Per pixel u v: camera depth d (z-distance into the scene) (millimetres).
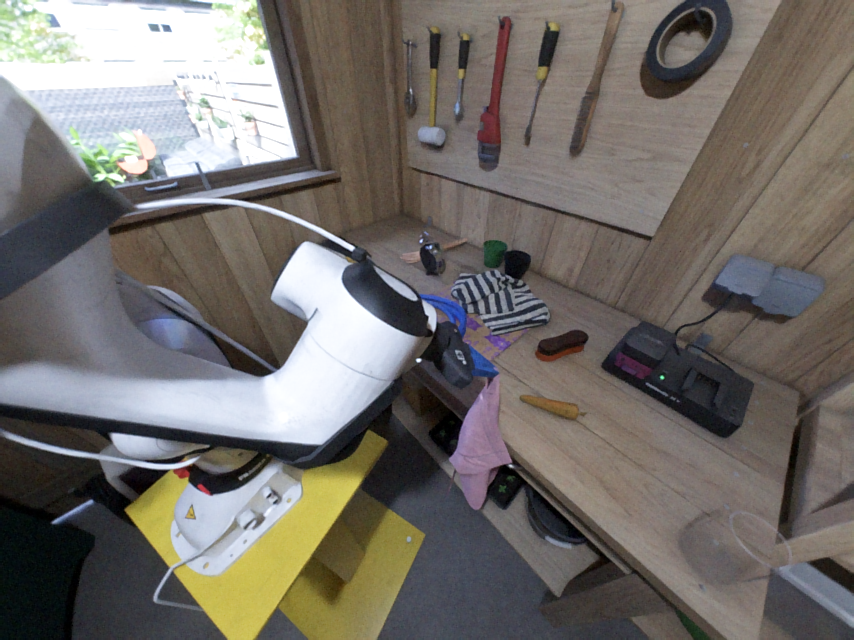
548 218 949
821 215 543
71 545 1075
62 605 958
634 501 502
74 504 1234
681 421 615
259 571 443
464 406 652
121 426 160
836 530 415
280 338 1417
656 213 706
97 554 1141
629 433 596
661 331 651
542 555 938
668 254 748
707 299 728
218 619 404
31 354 119
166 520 495
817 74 483
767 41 505
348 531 890
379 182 1360
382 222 1443
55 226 108
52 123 121
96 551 1149
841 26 450
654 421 616
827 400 611
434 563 1114
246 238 1100
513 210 1033
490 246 1111
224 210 1011
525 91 806
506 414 632
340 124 1124
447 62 943
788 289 578
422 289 996
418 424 1290
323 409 223
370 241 1280
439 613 1011
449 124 1042
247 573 442
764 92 531
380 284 225
